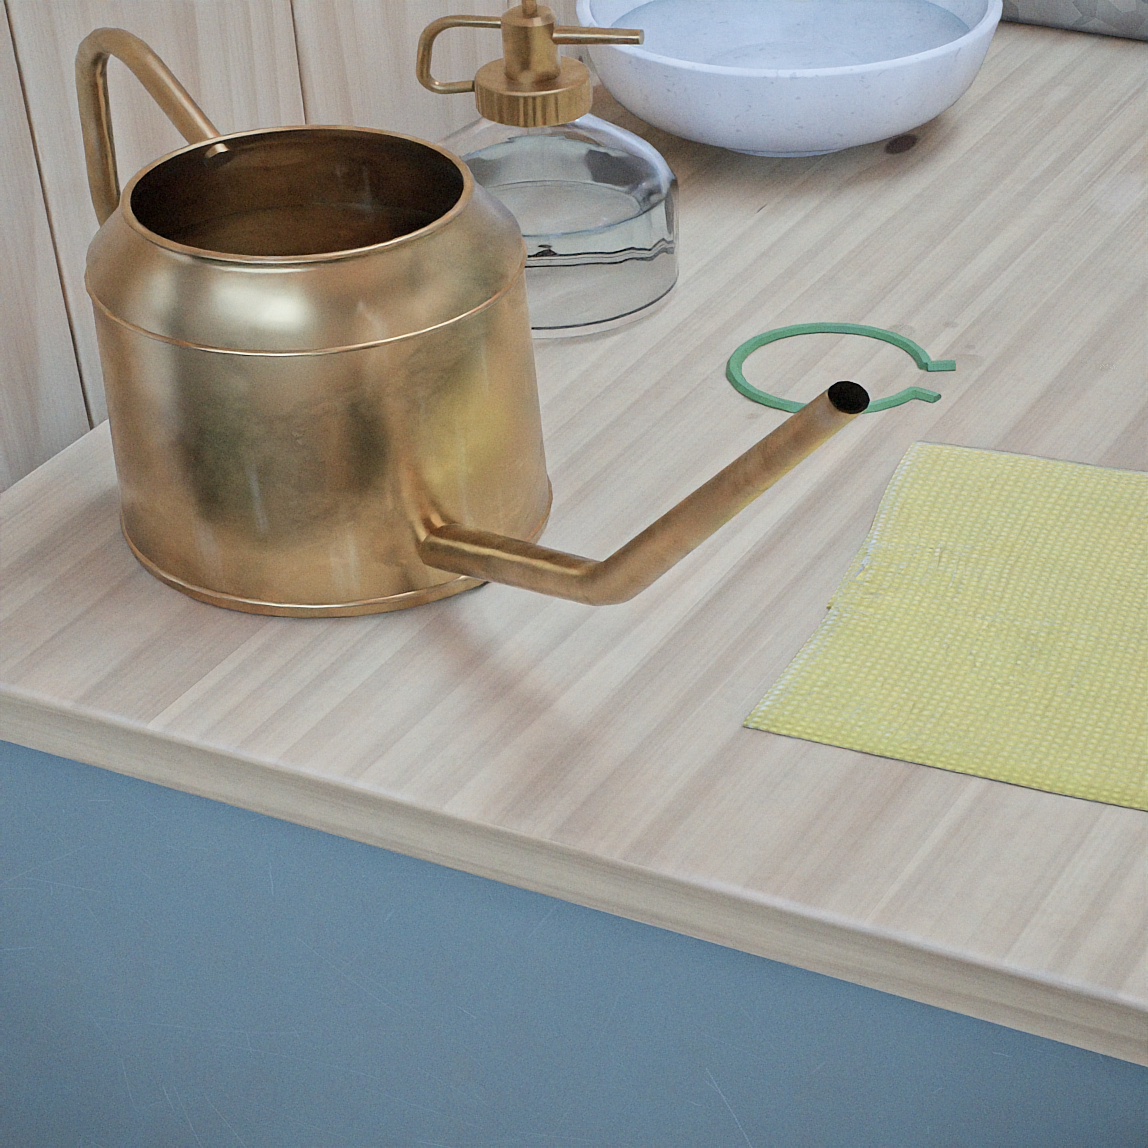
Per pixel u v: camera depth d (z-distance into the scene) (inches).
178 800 27.85
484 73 32.23
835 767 25.91
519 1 40.41
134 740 26.97
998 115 38.29
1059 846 24.83
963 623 27.65
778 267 34.60
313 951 28.54
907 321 33.29
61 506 30.27
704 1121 27.45
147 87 28.48
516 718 26.71
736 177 36.85
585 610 28.25
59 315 33.09
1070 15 40.36
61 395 33.66
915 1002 24.82
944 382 32.01
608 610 28.24
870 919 24.06
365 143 28.32
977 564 28.53
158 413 27.04
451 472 27.46
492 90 31.87
